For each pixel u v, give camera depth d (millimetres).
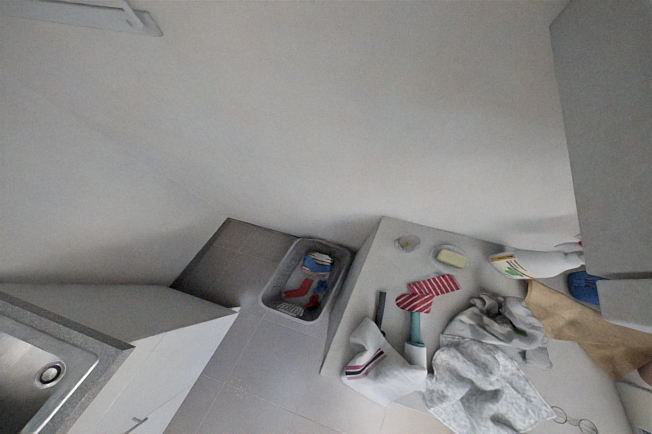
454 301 558
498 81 239
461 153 354
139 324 670
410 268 604
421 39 223
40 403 599
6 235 636
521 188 391
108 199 842
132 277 1086
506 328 464
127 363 577
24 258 692
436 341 511
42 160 639
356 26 228
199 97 412
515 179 374
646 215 64
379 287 577
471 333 489
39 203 671
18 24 369
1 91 529
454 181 428
